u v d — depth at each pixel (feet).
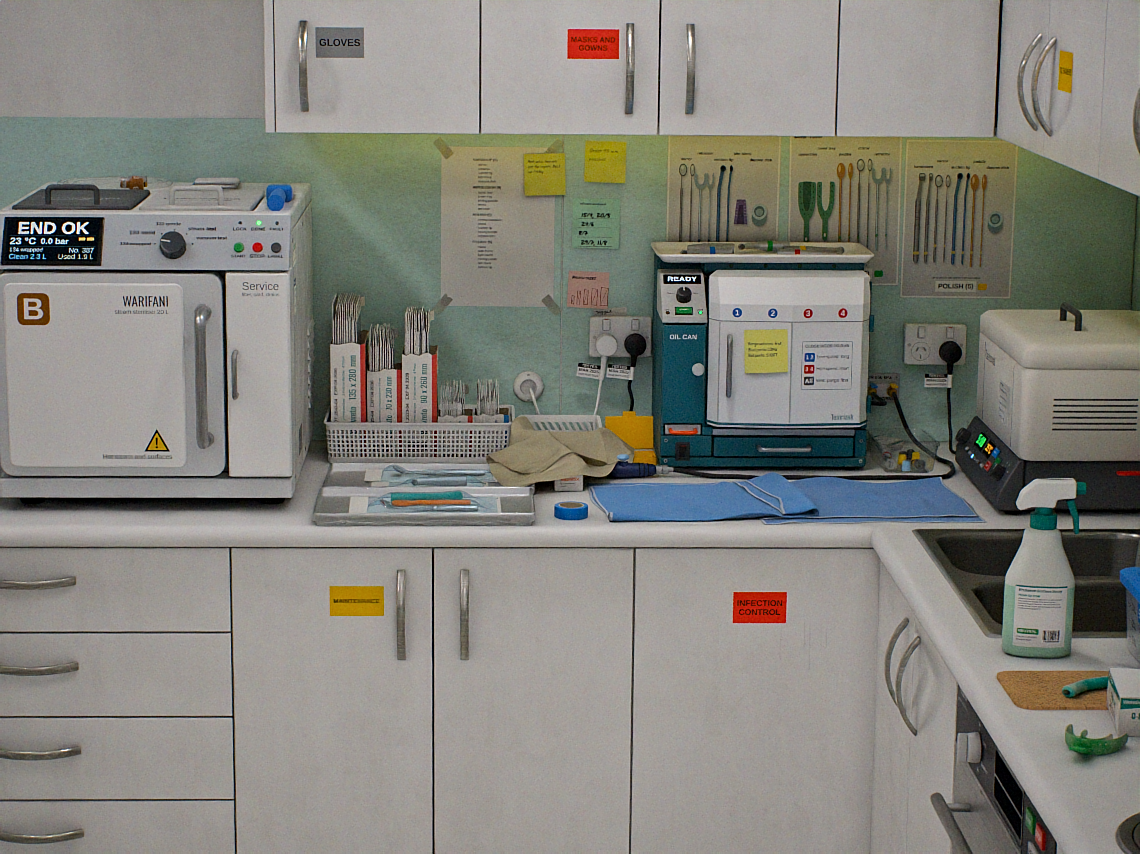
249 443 13.281
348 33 13.724
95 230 13.148
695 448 14.465
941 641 11.173
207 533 13.057
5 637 13.195
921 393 15.330
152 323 13.124
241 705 13.314
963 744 10.569
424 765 13.415
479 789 13.453
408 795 13.447
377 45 13.744
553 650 13.309
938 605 11.675
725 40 13.801
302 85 13.679
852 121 13.915
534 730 13.396
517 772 13.441
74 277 13.081
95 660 13.237
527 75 13.804
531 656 13.312
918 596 11.864
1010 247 15.162
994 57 13.869
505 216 15.014
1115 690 9.892
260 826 13.455
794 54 13.829
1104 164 11.522
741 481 14.106
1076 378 13.280
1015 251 15.170
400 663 13.296
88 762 13.350
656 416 14.770
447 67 13.781
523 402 15.259
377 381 14.577
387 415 14.620
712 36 13.794
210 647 13.243
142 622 13.203
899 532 13.080
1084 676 10.539
